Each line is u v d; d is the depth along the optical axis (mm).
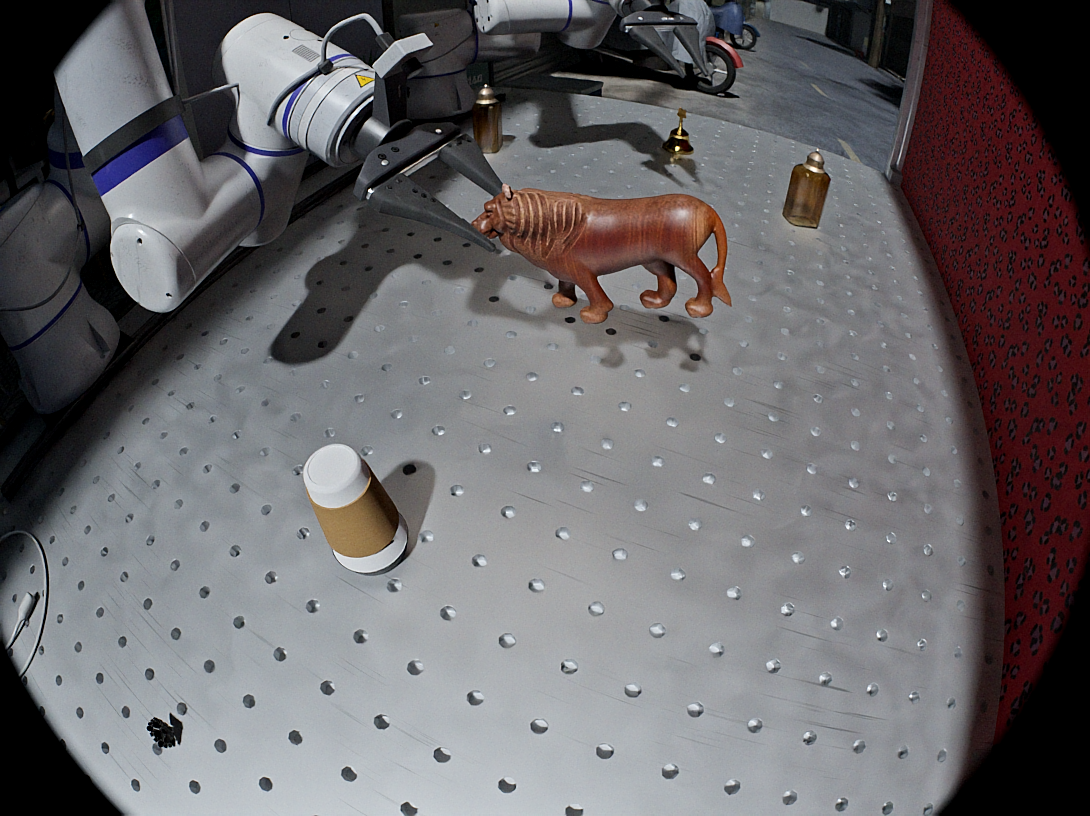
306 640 353
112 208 303
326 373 557
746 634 353
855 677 313
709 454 475
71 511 417
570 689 333
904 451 465
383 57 324
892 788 236
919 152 880
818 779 260
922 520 405
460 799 275
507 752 301
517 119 1174
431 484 458
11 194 1064
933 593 350
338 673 337
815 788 255
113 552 388
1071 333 302
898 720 277
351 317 628
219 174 380
